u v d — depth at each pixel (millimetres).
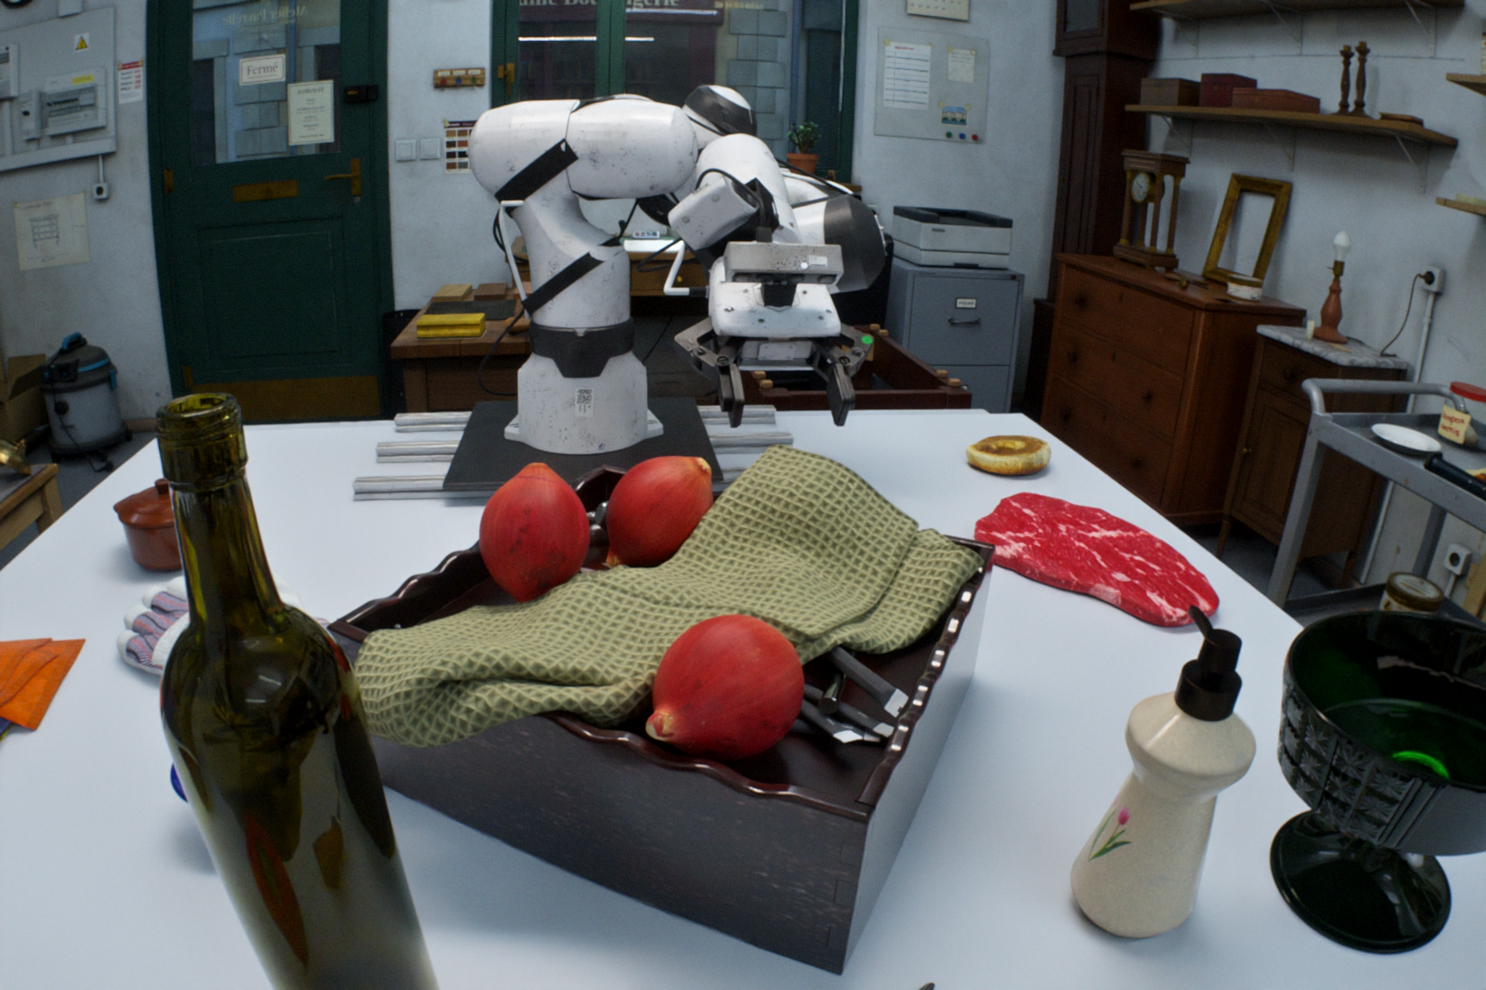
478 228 3374
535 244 931
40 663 546
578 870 445
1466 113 1698
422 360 1581
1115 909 392
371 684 434
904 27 3340
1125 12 2946
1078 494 986
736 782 377
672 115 882
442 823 479
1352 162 2167
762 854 382
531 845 456
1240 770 353
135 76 2866
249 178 3128
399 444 1024
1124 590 735
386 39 3027
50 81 2717
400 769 488
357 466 1005
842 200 872
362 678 441
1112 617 723
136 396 3339
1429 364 1962
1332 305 2106
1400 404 2084
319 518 865
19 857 386
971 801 512
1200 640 683
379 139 3165
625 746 396
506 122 889
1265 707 588
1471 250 1767
